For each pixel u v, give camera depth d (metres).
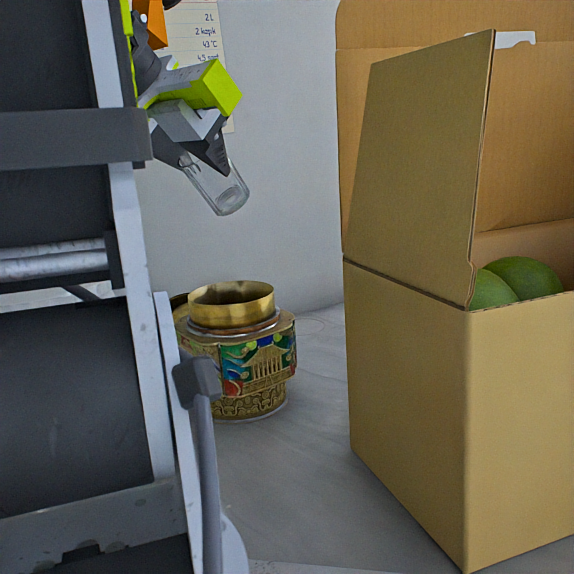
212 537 0.109
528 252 0.403
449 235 0.249
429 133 0.261
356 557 0.292
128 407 0.139
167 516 0.178
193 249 0.608
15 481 0.135
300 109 0.639
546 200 0.396
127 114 0.133
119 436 0.139
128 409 0.139
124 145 0.135
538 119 0.374
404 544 0.299
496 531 0.274
